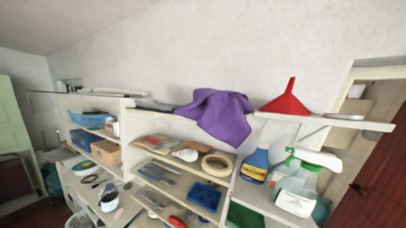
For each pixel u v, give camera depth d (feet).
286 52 1.093
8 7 1.962
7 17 2.235
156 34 1.785
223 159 1.261
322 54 0.984
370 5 0.825
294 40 1.050
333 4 0.904
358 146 3.684
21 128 3.733
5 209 4.051
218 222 1.096
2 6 1.948
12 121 3.560
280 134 1.245
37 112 4.778
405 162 2.299
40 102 4.788
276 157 1.307
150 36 1.849
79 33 2.651
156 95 2.041
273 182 1.166
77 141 2.882
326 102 1.028
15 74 4.152
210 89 1.125
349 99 3.738
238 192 1.130
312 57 1.016
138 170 1.772
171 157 1.326
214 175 1.037
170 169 1.821
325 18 0.937
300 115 0.730
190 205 1.256
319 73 1.014
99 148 2.296
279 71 1.146
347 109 3.801
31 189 4.424
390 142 2.582
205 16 1.384
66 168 3.281
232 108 0.902
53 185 4.442
